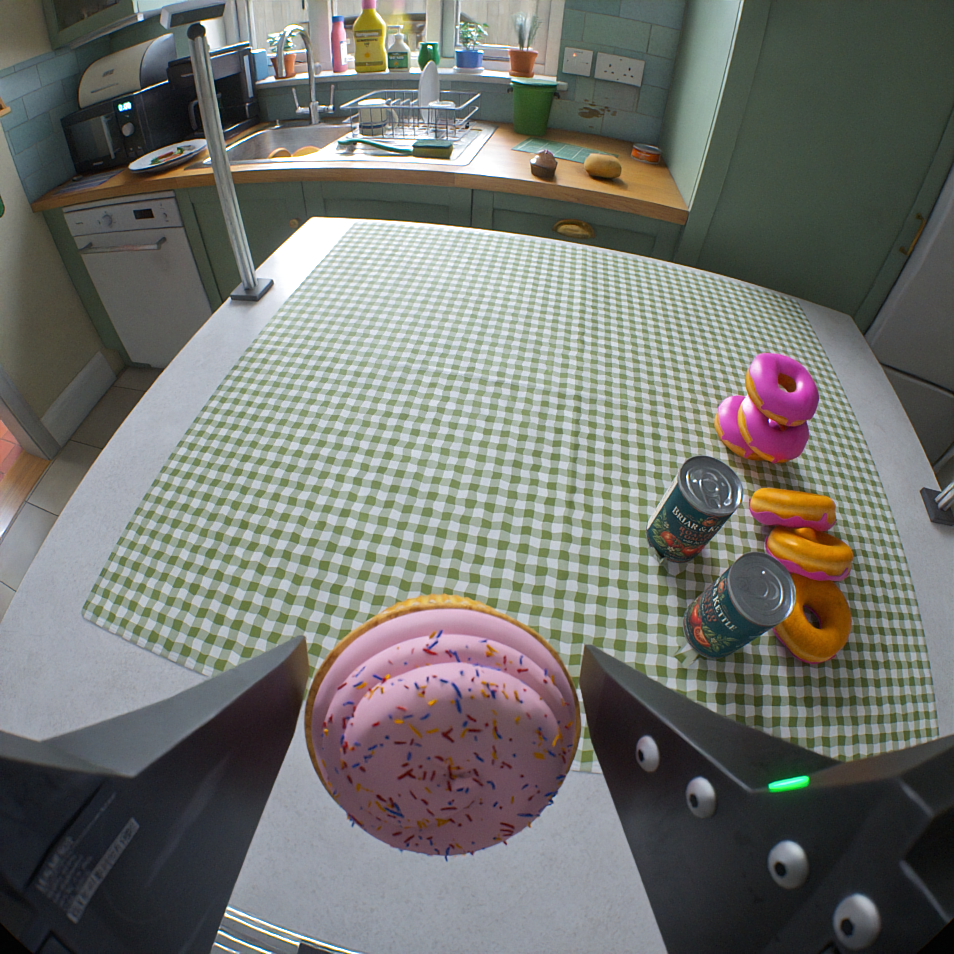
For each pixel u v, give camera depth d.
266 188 1.073
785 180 0.799
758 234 0.916
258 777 0.067
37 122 0.983
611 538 0.485
